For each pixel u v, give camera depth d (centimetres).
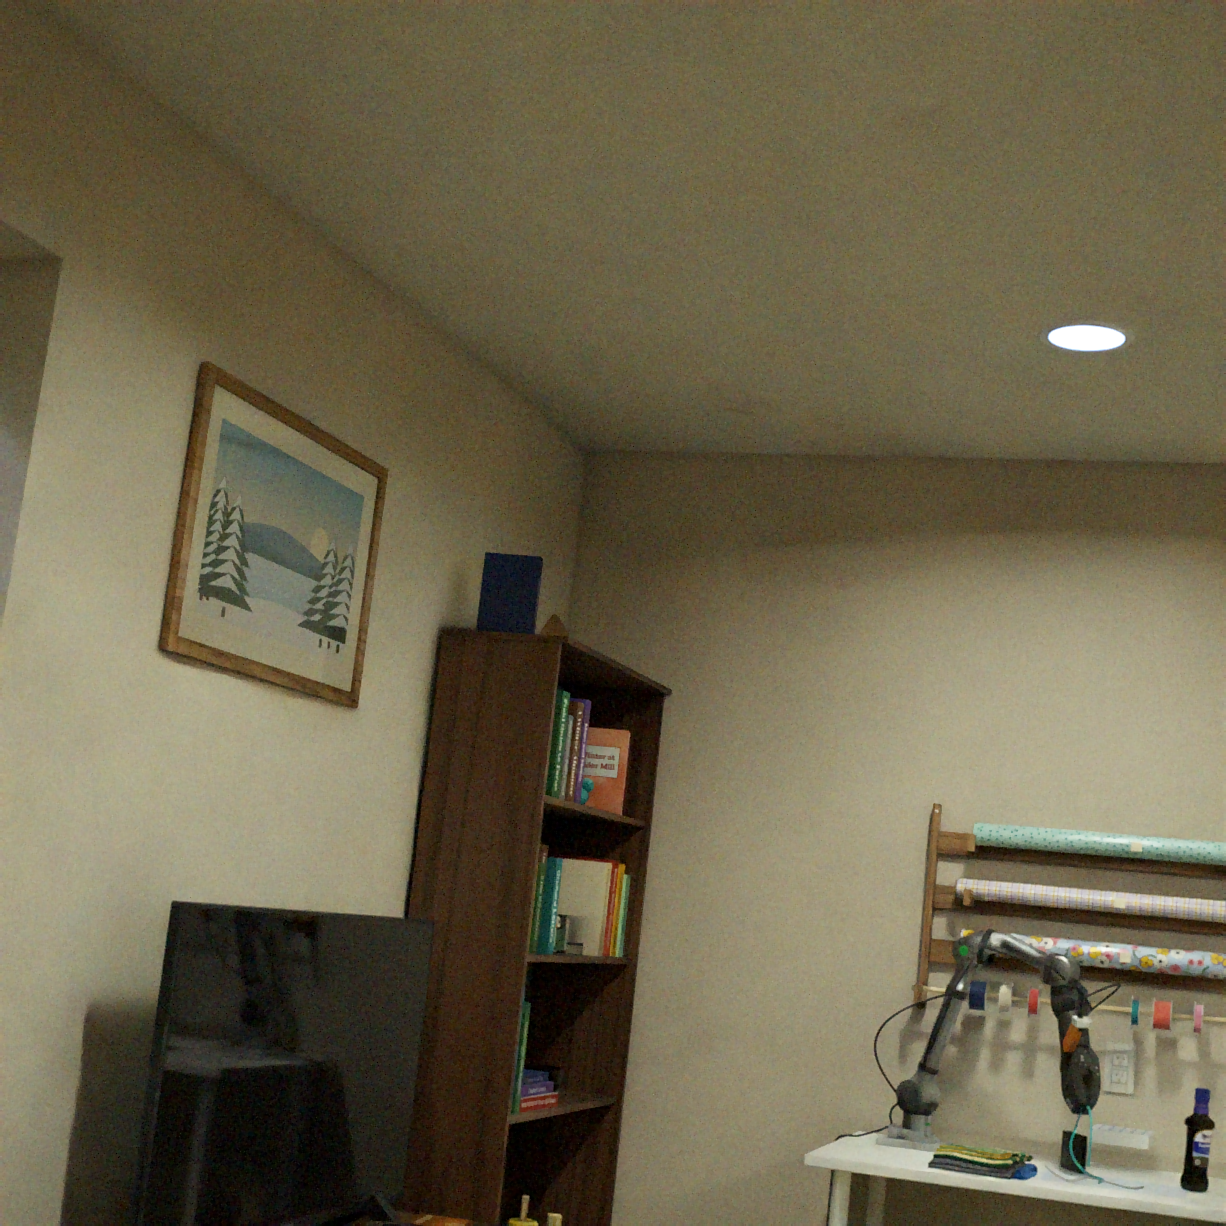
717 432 466.1
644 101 280.4
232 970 295.9
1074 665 446.5
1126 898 424.3
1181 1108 419.5
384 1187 353.3
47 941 280.0
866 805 455.8
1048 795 442.5
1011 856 440.5
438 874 399.4
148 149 295.9
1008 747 447.7
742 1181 447.4
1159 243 313.6
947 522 463.1
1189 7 235.0
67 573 281.0
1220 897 425.7
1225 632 436.9
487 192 323.4
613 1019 461.5
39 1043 279.0
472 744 402.7
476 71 276.1
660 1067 459.1
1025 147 282.0
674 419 458.2
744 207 318.0
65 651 281.4
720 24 253.5
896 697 458.6
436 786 403.5
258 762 338.7
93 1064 292.7
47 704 277.6
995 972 438.4
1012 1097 431.6
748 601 475.5
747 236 331.3
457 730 404.5
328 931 327.0
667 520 486.7
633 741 474.0
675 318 381.0
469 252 354.6
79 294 280.5
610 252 346.7
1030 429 433.7
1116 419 418.2
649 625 482.6
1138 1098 422.8
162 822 309.1
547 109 286.8
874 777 456.5
